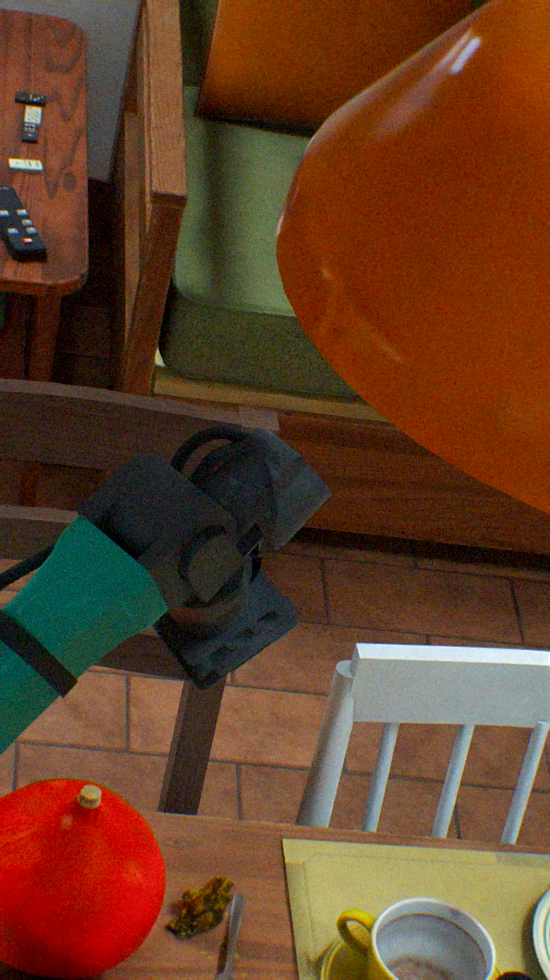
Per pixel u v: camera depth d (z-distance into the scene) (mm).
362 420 3154
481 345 902
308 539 3351
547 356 891
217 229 3164
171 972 1702
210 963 1717
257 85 3362
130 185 3543
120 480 1299
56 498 3310
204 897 1735
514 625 3287
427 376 911
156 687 3031
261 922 1760
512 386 895
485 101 937
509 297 900
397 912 1700
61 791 1663
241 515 1336
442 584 3329
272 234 3174
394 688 1870
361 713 1883
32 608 1267
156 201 2868
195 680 1464
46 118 3339
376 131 984
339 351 948
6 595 3118
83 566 1274
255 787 2918
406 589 3303
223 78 3369
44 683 1268
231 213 3203
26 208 3127
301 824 1942
